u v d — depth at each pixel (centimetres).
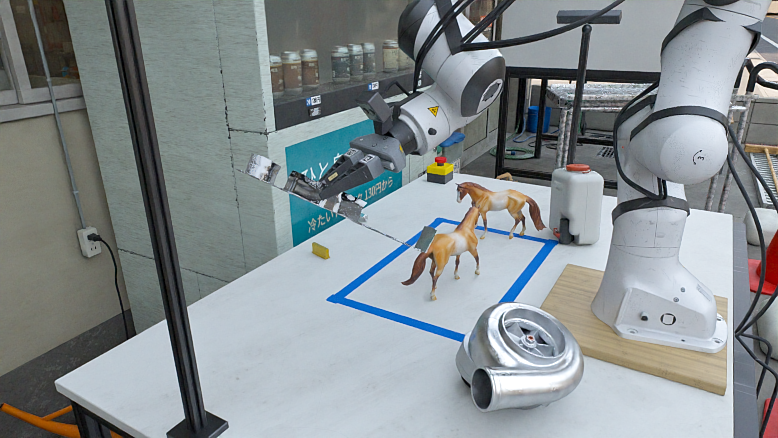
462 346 80.5
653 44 302.0
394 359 90.2
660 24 297.2
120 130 150.0
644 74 309.7
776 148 456.0
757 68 218.2
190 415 72.4
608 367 87.6
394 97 174.4
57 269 161.7
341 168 81.7
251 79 120.5
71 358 170.7
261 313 104.3
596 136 551.2
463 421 76.6
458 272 119.4
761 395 185.9
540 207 157.3
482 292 111.0
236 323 101.1
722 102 77.8
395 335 96.8
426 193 170.2
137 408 79.8
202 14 121.2
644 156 82.1
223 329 99.2
